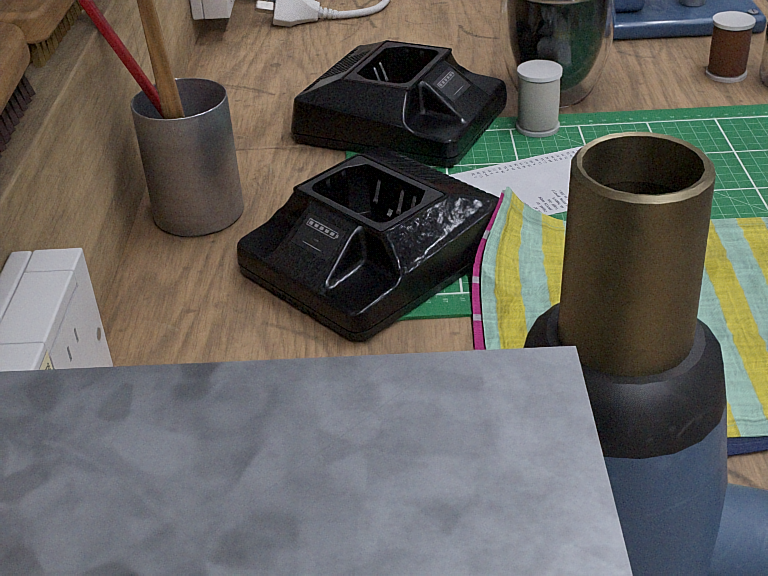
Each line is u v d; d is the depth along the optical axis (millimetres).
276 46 924
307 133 760
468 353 195
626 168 306
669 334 298
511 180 708
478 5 978
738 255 618
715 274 603
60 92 559
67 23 628
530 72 737
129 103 697
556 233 642
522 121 757
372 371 192
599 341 301
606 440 305
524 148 744
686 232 279
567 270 302
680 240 279
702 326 323
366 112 733
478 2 984
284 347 580
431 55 781
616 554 155
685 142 294
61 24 620
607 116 777
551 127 755
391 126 726
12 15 567
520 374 189
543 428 178
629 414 301
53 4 587
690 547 330
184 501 168
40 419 186
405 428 179
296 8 950
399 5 988
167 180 652
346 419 182
